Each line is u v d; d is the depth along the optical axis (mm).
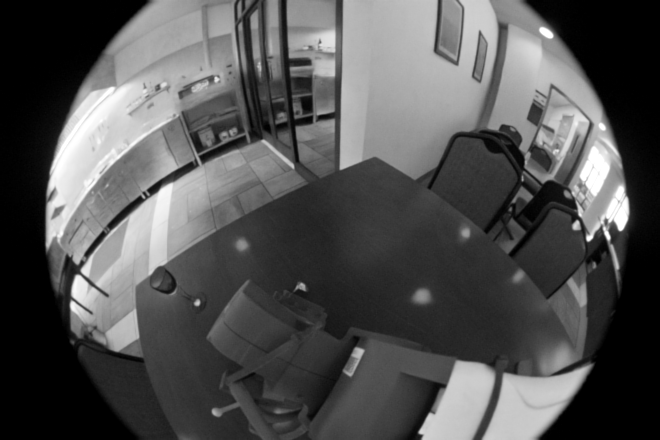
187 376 169
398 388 52
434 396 51
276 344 80
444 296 297
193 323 244
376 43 483
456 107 1288
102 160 844
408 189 508
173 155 1705
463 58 815
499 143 466
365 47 510
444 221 426
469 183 628
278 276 328
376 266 345
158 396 104
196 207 1529
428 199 482
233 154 2266
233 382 51
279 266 342
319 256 359
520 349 181
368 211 444
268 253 361
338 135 1002
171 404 107
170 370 162
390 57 570
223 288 302
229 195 1635
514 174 448
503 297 275
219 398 160
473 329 244
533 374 119
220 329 71
